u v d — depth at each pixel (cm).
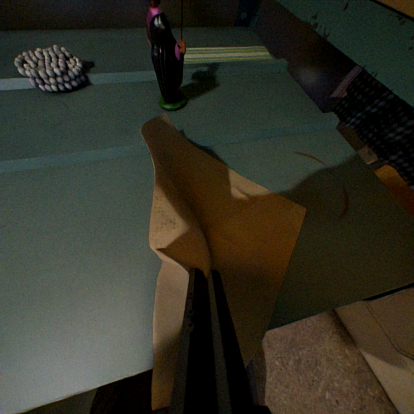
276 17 41.4
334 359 69.5
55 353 8.8
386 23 13.4
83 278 10.5
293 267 11.5
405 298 47.6
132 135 15.3
